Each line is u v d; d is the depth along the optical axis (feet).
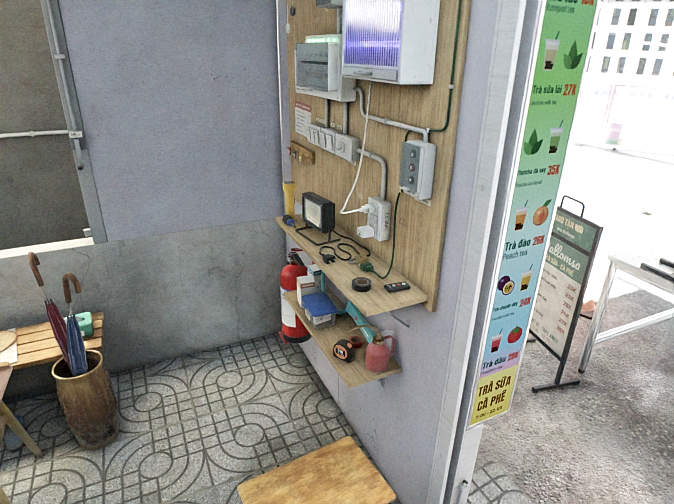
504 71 2.879
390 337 4.804
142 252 7.039
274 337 8.651
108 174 6.391
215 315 8.046
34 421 6.554
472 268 3.509
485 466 5.791
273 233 7.918
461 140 3.387
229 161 7.086
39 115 8.132
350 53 4.022
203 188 7.072
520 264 3.654
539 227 3.579
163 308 7.558
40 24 7.618
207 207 7.219
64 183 8.749
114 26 5.733
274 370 7.758
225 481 5.721
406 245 4.266
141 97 6.195
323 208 4.948
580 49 3.041
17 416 6.449
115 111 6.121
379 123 4.337
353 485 4.139
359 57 3.883
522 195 3.347
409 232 4.179
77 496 5.454
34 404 6.873
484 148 3.167
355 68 3.928
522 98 2.980
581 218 6.518
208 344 8.216
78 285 4.934
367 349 4.765
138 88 6.135
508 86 2.882
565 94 3.142
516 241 3.520
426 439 4.639
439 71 3.400
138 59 5.999
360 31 3.797
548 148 3.276
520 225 3.468
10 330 6.437
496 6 2.853
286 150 7.198
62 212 8.933
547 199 3.490
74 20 5.522
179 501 5.442
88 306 6.990
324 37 4.660
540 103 3.071
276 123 7.178
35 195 8.604
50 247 6.536
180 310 7.709
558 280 7.148
